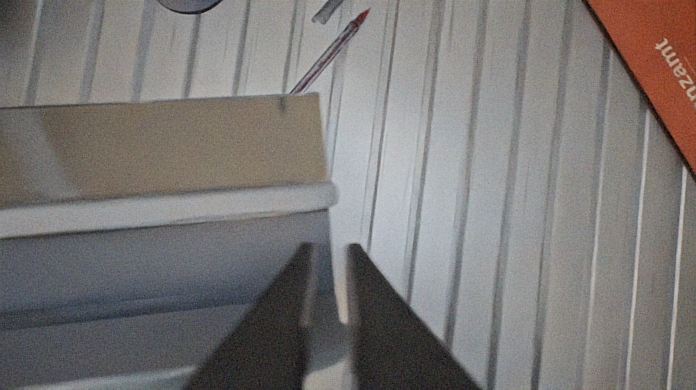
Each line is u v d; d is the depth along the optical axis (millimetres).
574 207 286
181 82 266
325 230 143
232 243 139
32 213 70
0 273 130
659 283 289
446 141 280
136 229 134
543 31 291
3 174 106
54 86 259
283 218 140
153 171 109
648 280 288
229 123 123
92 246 133
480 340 275
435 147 279
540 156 286
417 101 280
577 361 290
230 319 101
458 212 291
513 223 282
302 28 275
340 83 288
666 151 295
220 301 142
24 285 131
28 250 130
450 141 280
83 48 261
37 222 70
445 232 277
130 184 106
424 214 276
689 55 294
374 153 287
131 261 135
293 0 275
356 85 276
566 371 280
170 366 78
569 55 293
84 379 76
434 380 56
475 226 279
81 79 261
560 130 291
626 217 289
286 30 274
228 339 64
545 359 279
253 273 141
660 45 292
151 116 123
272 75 272
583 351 285
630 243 296
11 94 256
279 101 131
